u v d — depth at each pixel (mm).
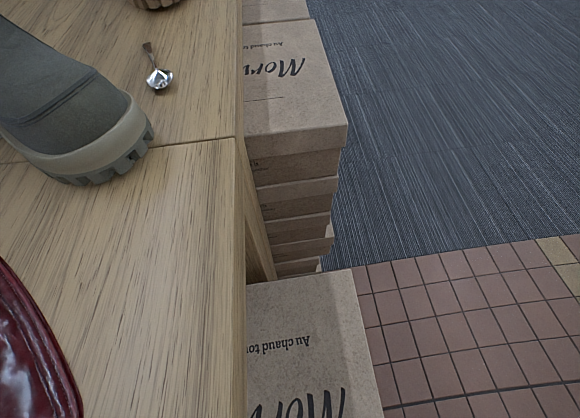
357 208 1168
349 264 1036
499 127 1411
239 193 274
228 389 165
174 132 288
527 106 1490
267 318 366
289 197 514
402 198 1190
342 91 1600
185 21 420
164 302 194
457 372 845
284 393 322
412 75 1672
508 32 1900
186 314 189
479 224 1114
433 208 1159
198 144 277
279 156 426
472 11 2080
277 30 536
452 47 1828
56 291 200
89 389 168
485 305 946
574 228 1097
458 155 1316
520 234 1087
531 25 1933
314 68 463
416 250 1059
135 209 237
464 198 1183
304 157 436
